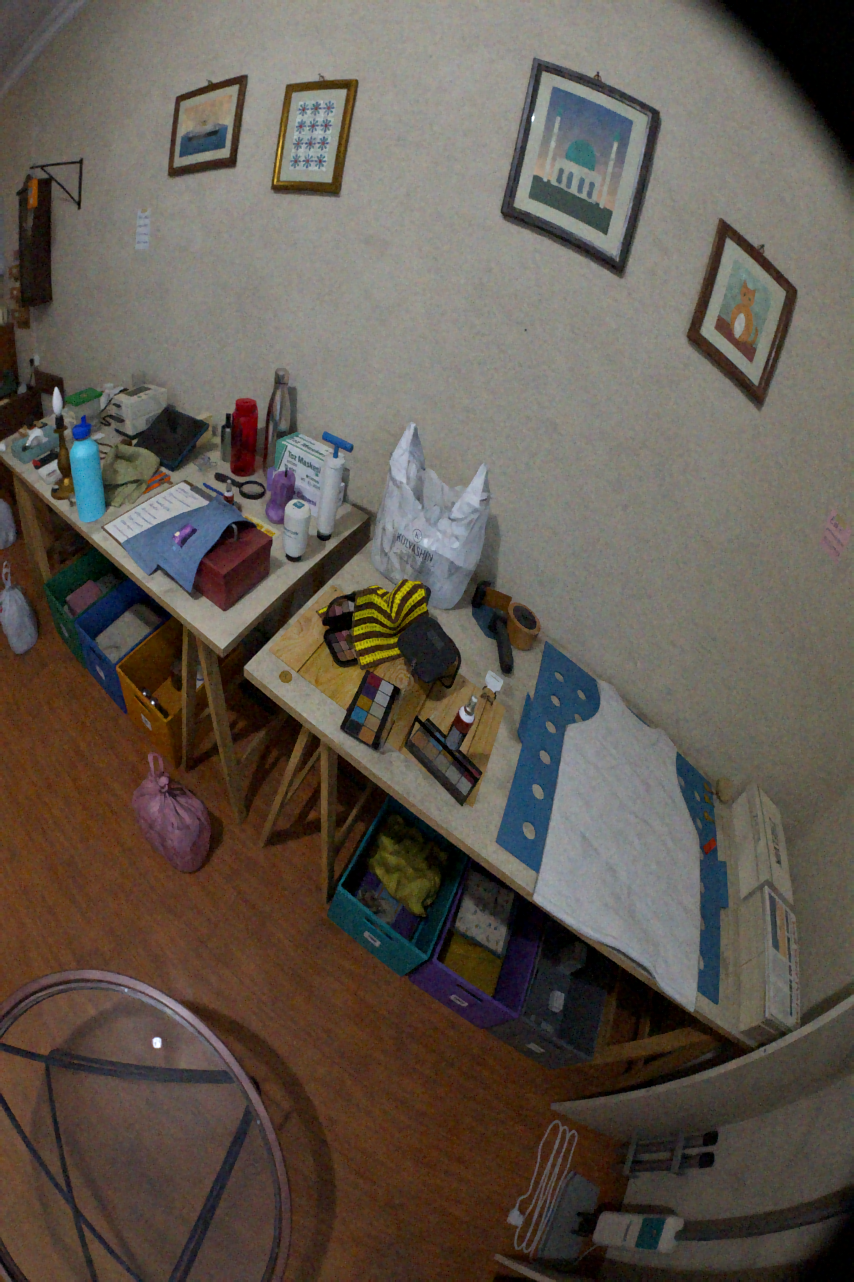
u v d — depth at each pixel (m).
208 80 0.639
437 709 0.841
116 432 1.374
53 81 0.691
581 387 0.744
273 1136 0.607
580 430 0.795
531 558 1.032
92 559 1.757
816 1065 0.244
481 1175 0.844
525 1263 0.615
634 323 0.591
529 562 1.041
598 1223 0.591
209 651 1.005
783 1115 0.315
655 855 0.710
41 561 1.549
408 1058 1.063
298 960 1.196
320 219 0.842
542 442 0.868
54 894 1.109
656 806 0.791
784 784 0.733
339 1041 1.070
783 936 0.497
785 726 0.687
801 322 0.290
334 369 1.078
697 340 0.500
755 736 0.771
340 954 1.230
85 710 1.535
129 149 0.892
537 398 0.821
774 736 0.723
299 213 0.855
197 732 1.384
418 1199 0.799
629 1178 0.723
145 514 1.054
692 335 0.503
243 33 0.515
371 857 1.347
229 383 1.297
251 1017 1.067
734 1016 0.490
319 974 1.182
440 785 0.742
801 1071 0.278
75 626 1.467
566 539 0.947
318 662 0.853
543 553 1.004
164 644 1.593
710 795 0.856
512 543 1.045
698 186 0.313
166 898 1.215
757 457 0.523
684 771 0.888
